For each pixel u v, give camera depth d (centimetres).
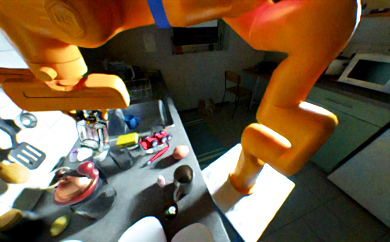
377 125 93.2
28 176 37.6
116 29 20.5
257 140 35.0
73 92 23.6
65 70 20.5
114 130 80.5
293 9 18.0
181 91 222.5
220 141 182.6
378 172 94.8
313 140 23.6
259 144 34.4
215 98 257.1
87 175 25.9
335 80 120.0
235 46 207.0
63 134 60.5
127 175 49.2
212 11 17.5
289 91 25.7
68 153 59.9
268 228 101.3
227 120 224.1
